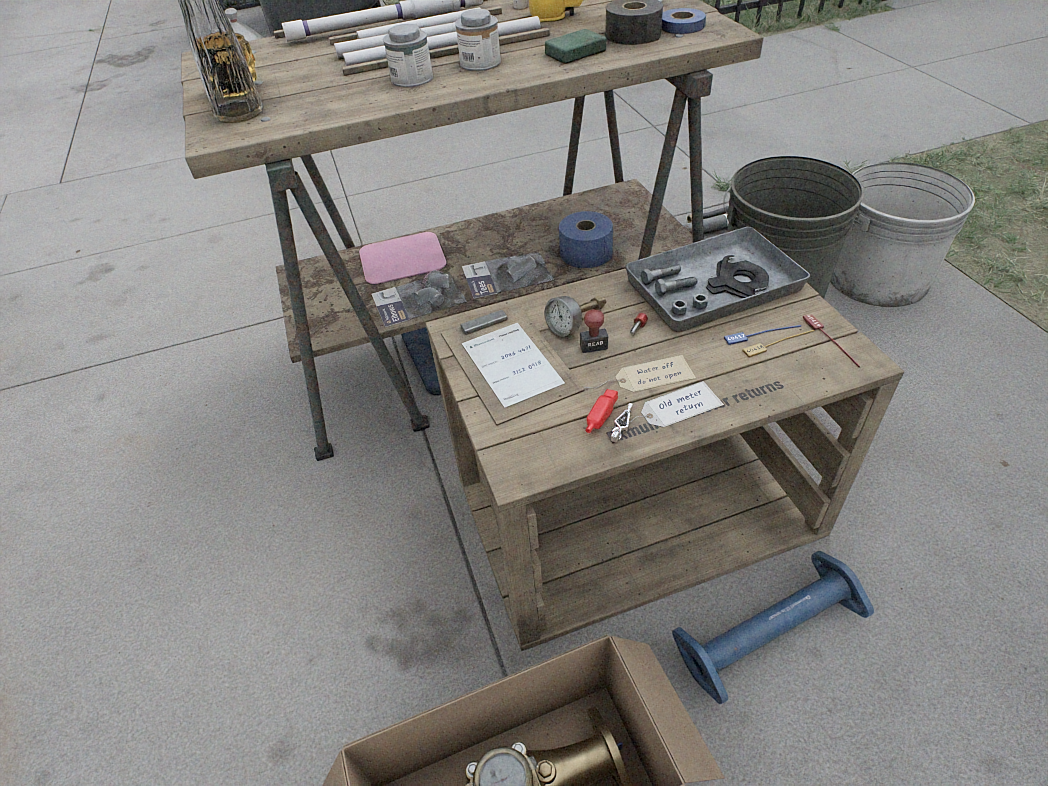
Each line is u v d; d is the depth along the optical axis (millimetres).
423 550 1415
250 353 1888
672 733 975
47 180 2700
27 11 4383
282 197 1167
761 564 1345
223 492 1555
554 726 1156
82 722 1213
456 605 1325
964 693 1154
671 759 931
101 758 1169
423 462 1579
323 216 2375
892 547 1353
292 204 2447
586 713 1167
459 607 1321
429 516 1473
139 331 1988
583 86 1197
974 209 2176
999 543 1344
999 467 1469
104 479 1604
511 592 1109
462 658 1251
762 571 1334
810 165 1720
